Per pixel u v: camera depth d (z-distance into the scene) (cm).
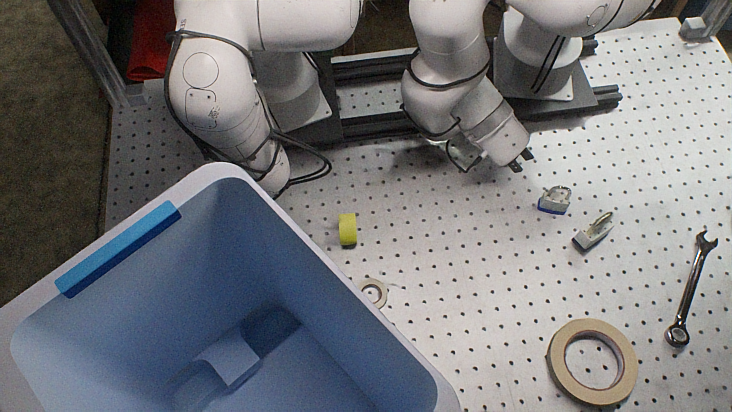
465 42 64.7
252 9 52.9
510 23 93.7
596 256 86.3
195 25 51.9
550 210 89.1
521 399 76.8
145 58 190.7
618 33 107.8
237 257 66.1
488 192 91.6
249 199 57.0
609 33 107.8
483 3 62.4
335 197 91.5
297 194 91.8
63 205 193.1
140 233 51.2
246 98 53.6
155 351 66.8
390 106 99.8
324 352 78.0
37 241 186.9
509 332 81.0
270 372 76.8
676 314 81.6
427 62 71.2
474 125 82.9
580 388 75.5
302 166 95.4
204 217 56.5
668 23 108.9
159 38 200.6
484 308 82.7
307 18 53.2
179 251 57.2
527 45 89.9
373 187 92.3
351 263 86.2
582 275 84.9
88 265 49.8
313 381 76.2
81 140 205.4
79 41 85.9
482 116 82.0
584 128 97.6
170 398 76.3
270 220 56.1
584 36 63.5
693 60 104.2
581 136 96.5
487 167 93.8
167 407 74.3
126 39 209.4
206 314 69.7
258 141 61.1
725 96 100.3
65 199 194.1
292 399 75.2
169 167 94.4
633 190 91.6
